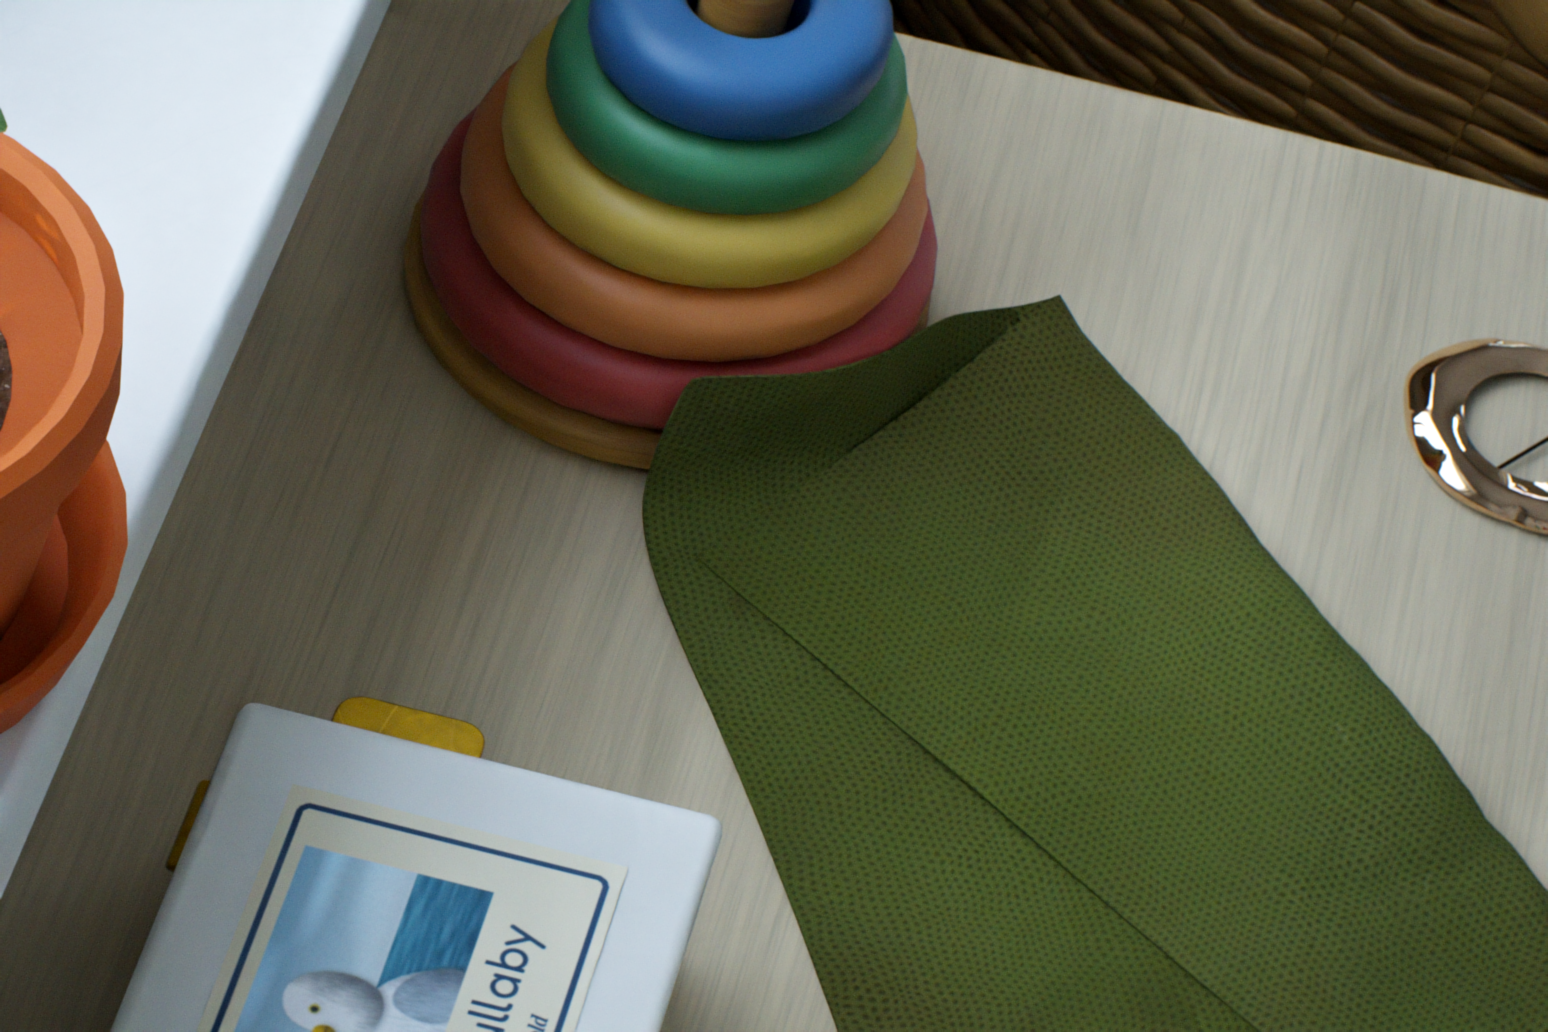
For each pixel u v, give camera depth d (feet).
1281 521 2.531
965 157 2.691
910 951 2.322
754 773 2.386
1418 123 3.058
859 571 2.473
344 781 2.123
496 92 2.476
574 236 2.376
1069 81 2.741
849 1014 2.294
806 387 2.439
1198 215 2.678
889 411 2.530
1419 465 2.567
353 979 2.052
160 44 2.017
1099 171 2.694
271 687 2.400
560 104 2.337
